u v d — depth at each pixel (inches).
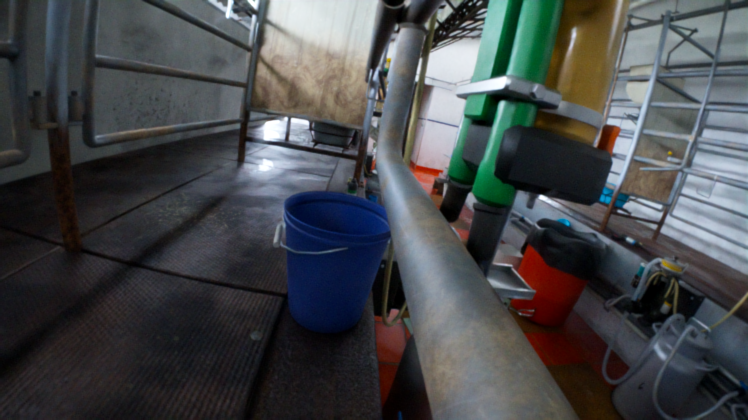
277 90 68.34
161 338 18.33
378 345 61.65
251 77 65.68
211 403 15.07
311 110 70.61
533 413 2.54
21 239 21.91
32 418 9.77
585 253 69.46
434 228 7.07
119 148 57.83
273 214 45.16
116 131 55.74
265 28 63.31
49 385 11.78
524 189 8.40
